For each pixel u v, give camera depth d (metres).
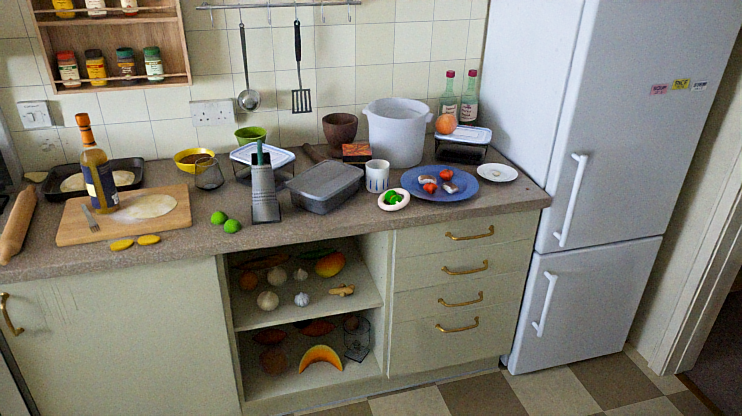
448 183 1.769
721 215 1.890
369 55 1.976
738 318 2.617
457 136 1.937
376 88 2.050
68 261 1.410
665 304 2.218
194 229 1.554
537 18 1.724
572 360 2.280
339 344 2.187
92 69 1.682
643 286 2.156
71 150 1.853
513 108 1.936
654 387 2.237
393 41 1.975
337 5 1.854
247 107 1.873
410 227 1.709
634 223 1.949
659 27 1.551
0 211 1.692
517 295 2.017
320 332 2.192
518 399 2.171
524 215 1.819
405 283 1.826
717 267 1.996
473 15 2.010
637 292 2.165
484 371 2.296
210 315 1.665
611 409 2.136
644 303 2.334
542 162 1.802
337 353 2.144
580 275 2.013
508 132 1.992
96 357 1.626
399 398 2.165
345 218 1.621
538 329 2.033
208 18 1.761
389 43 1.974
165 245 1.481
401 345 1.979
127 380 1.705
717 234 1.915
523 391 2.206
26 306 1.475
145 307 1.584
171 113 1.884
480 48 2.086
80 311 1.530
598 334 2.237
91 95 1.781
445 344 2.045
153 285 1.554
